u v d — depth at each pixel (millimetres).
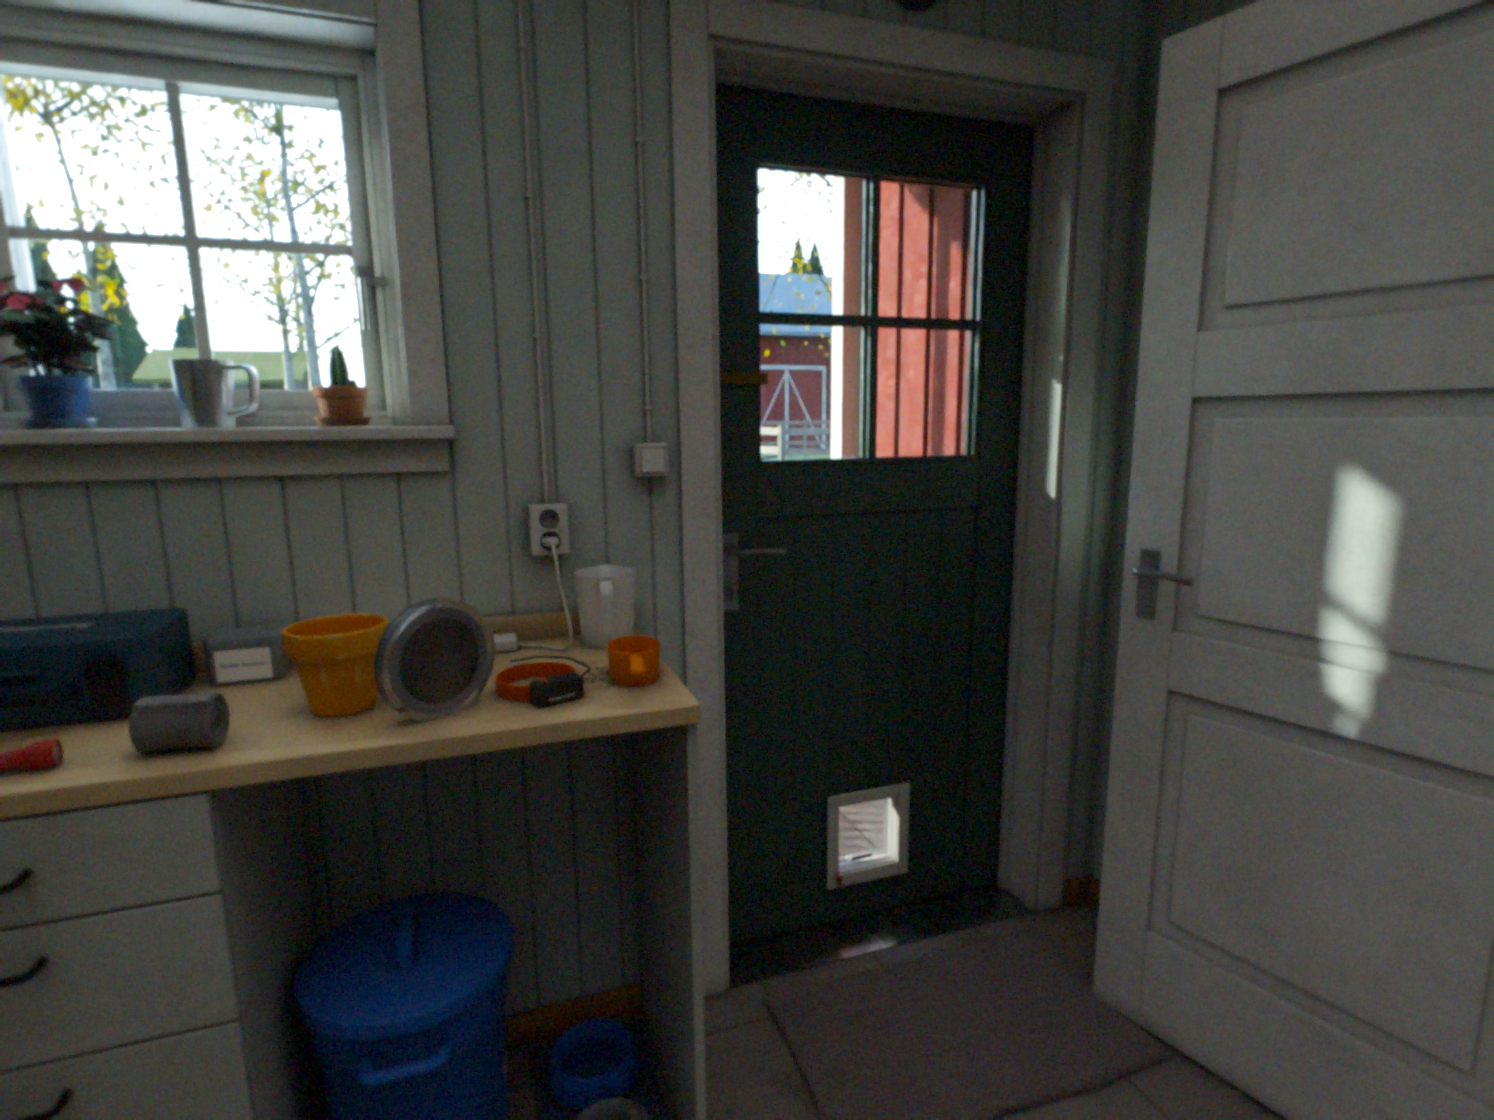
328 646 1124
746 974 1924
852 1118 1517
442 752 1095
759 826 2003
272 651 1331
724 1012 1806
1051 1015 1779
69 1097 1003
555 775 1660
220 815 1047
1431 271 1205
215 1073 1065
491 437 1512
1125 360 1976
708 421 1635
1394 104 1220
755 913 2033
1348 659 1353
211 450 1354
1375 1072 1376
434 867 1607
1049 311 1944
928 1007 1807
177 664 1268
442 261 1436
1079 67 1789
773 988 1881
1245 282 1417
